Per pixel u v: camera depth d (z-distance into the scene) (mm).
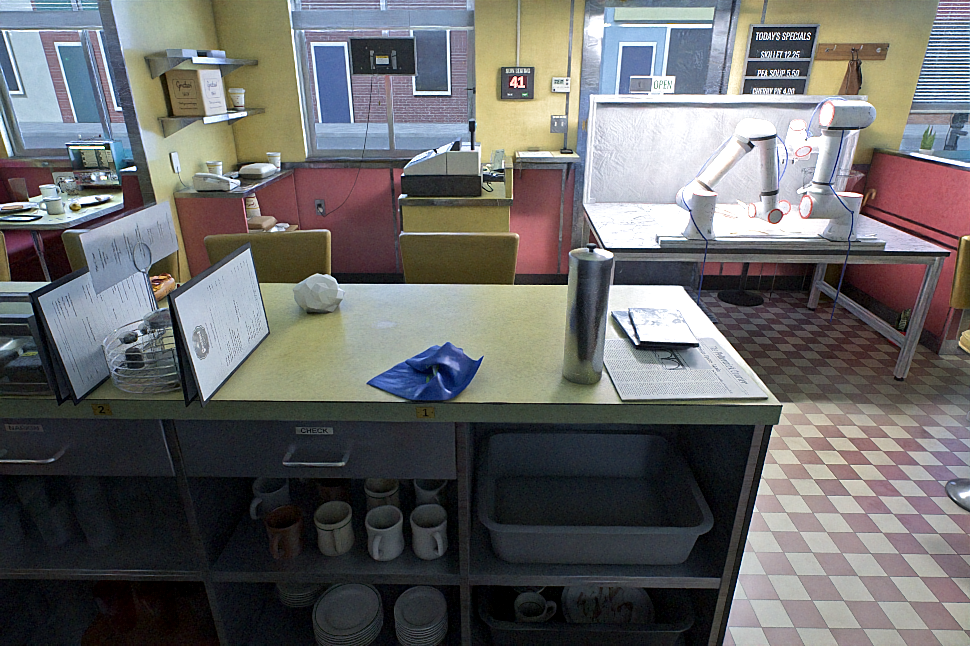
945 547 2042
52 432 1189
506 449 1637
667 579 1326
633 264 4426
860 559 1992
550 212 4238
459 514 1256
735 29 3740
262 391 1170
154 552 1392
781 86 3858
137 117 2969
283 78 3909
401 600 1574
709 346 1350
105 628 1596
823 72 3842
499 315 1536
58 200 3444
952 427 2732
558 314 1543
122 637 1571
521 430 1636
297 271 2164
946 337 3385
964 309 2217
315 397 1149
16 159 4051
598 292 1118
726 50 3830
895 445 2600
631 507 1531
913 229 3638
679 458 1518
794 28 3728
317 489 1602
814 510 2214
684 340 1315
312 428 1174
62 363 1091
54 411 1155
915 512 2204
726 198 3855
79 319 1141
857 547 2042
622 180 3832
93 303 1183
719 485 1336
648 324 1408
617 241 3003
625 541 1312
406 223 3129
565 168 4105
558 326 1470
